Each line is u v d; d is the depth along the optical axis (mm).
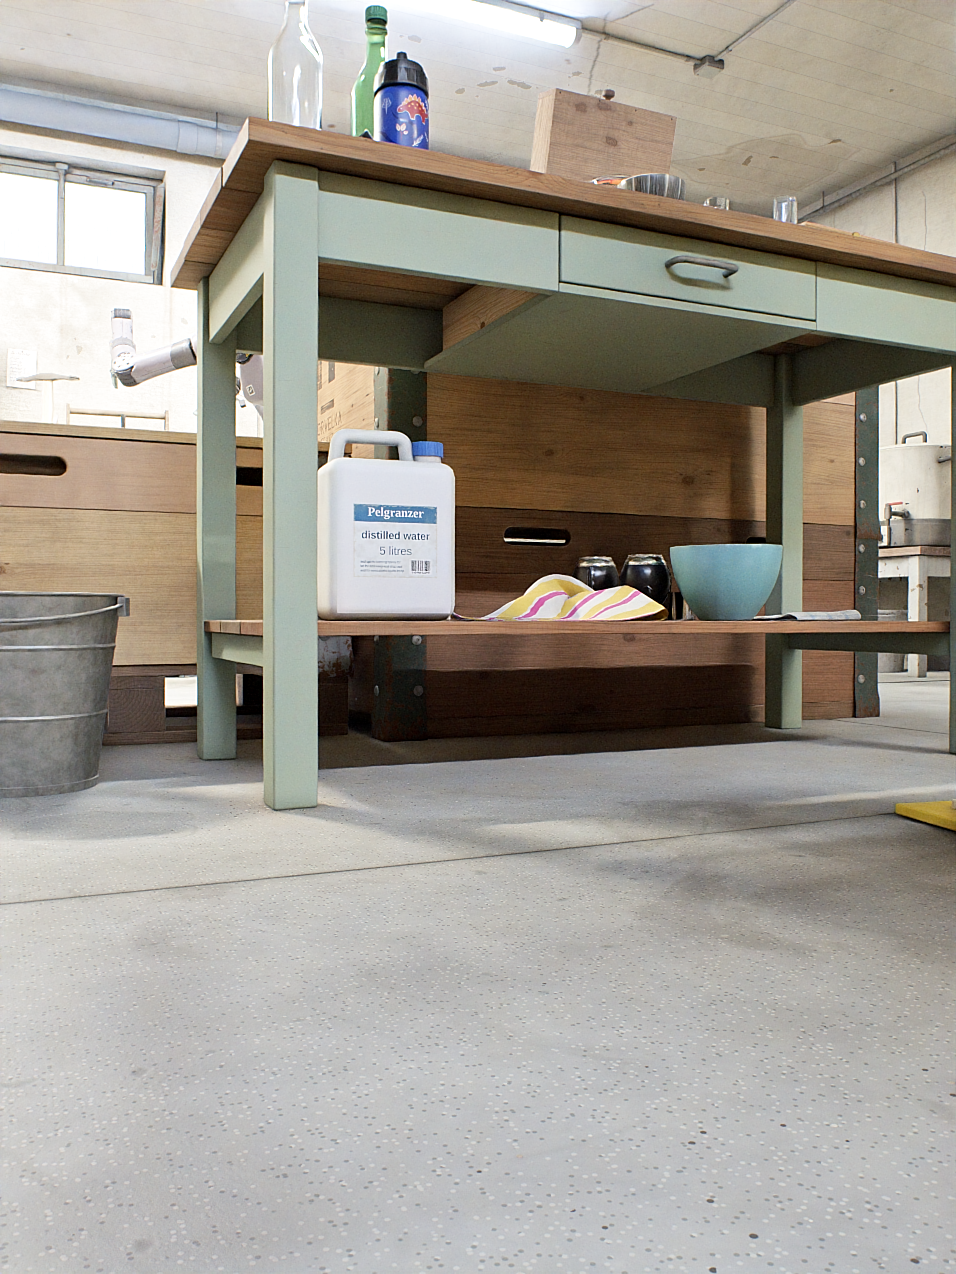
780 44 3770
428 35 3726
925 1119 479
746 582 1665
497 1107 494
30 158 4174
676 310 1494
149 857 1006
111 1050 556
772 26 3653
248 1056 550
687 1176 431
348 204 1286
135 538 1884
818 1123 477
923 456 4103
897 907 834
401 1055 553
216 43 3773
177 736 1922
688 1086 516
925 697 3028
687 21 3628
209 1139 462
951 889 889
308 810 1255
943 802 1227
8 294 4065
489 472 2026
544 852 1034
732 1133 468
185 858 1003
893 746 1879
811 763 1661
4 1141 457
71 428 1835
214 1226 395
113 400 4235
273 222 1241
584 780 1489
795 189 5072
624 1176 432
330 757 1728
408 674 1959
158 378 4305
